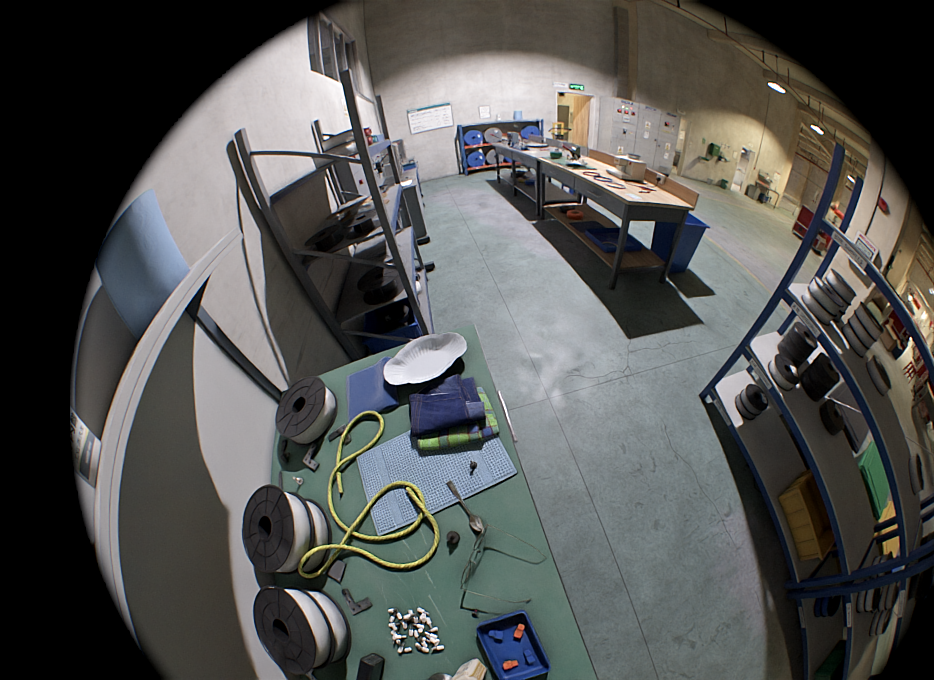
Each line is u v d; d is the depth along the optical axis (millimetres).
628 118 3622
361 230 979
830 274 618
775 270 2725
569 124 5321
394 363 718
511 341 1914
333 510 535
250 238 558
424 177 4636
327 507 545
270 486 434
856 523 577
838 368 608
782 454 1241
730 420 1396
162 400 232
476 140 4019
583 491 1383
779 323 2063
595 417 1594
